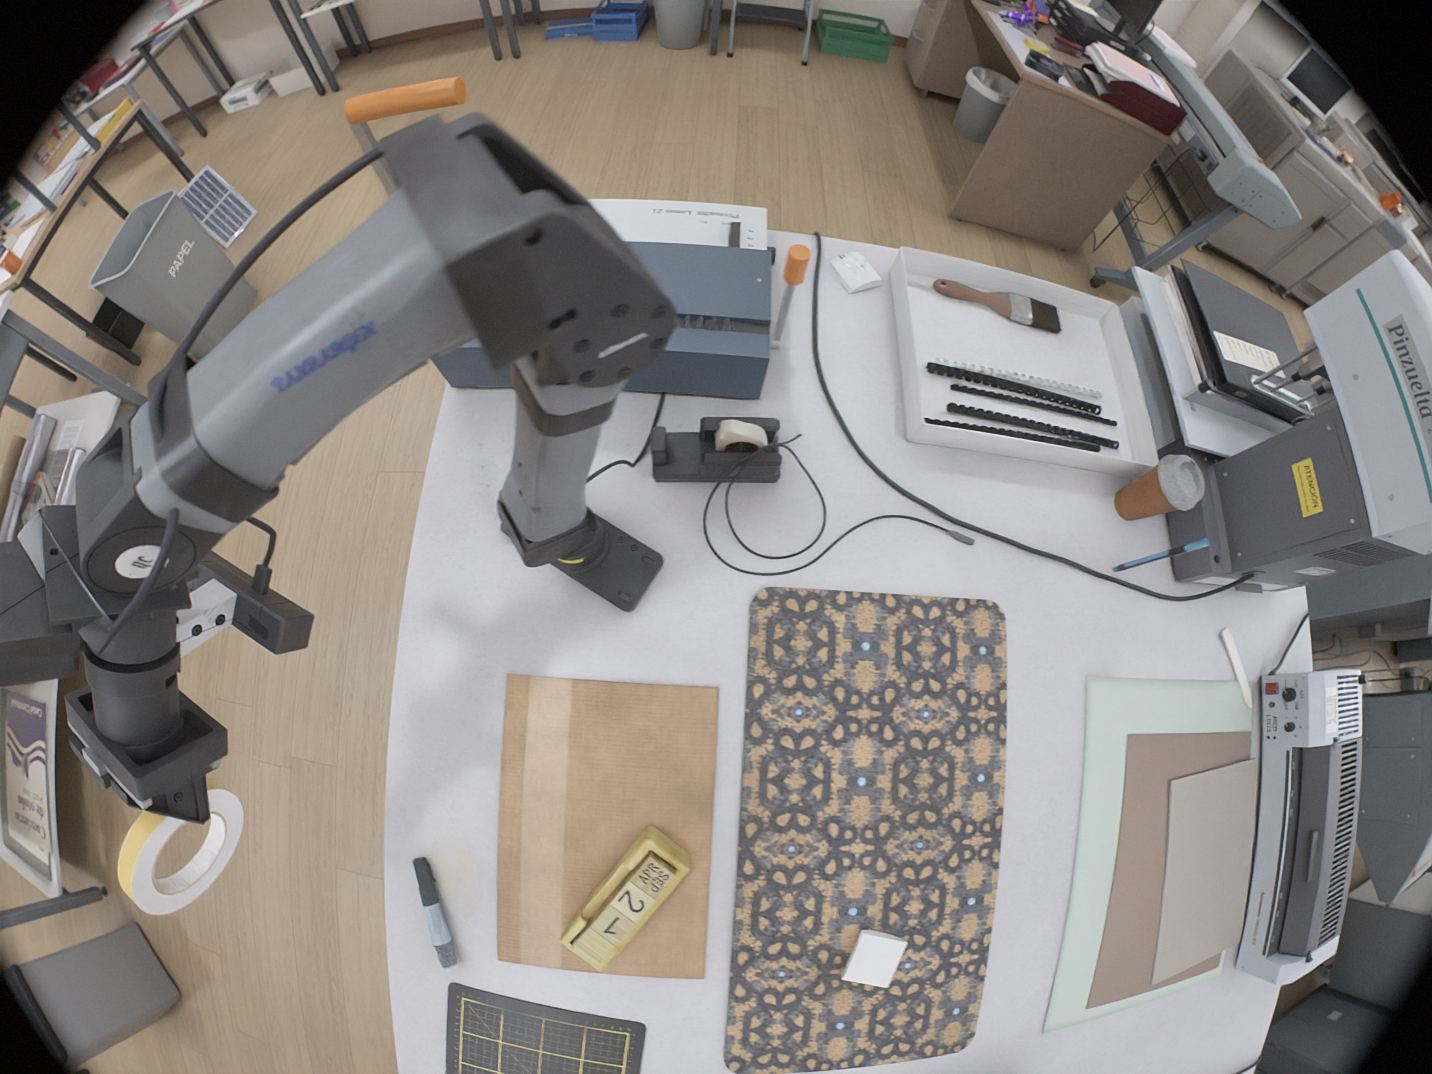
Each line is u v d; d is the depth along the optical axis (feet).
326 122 6.162
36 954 3.127
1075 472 2.076
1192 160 5.931
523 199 0.467
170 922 3.748
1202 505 1.826
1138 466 1.953
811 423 2.036
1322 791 1.504
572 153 5.970
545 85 6.343
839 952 1.639
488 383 1.942
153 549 0.526
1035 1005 1.613
